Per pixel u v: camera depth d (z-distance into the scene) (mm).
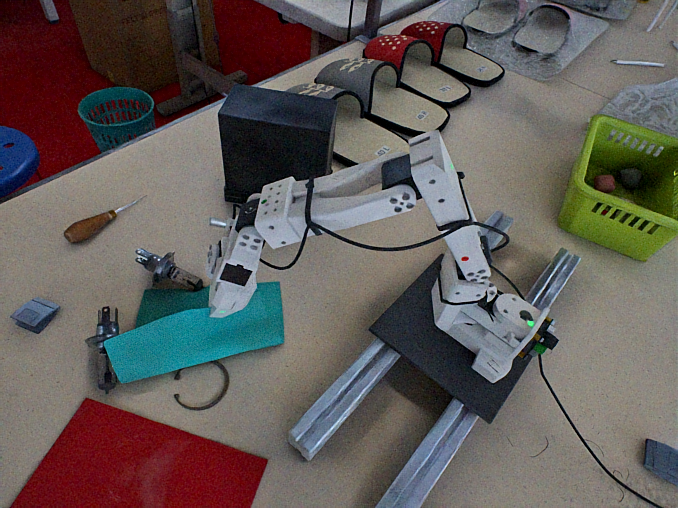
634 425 496
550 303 556
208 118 785
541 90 974
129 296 537
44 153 1812
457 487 436
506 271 624
